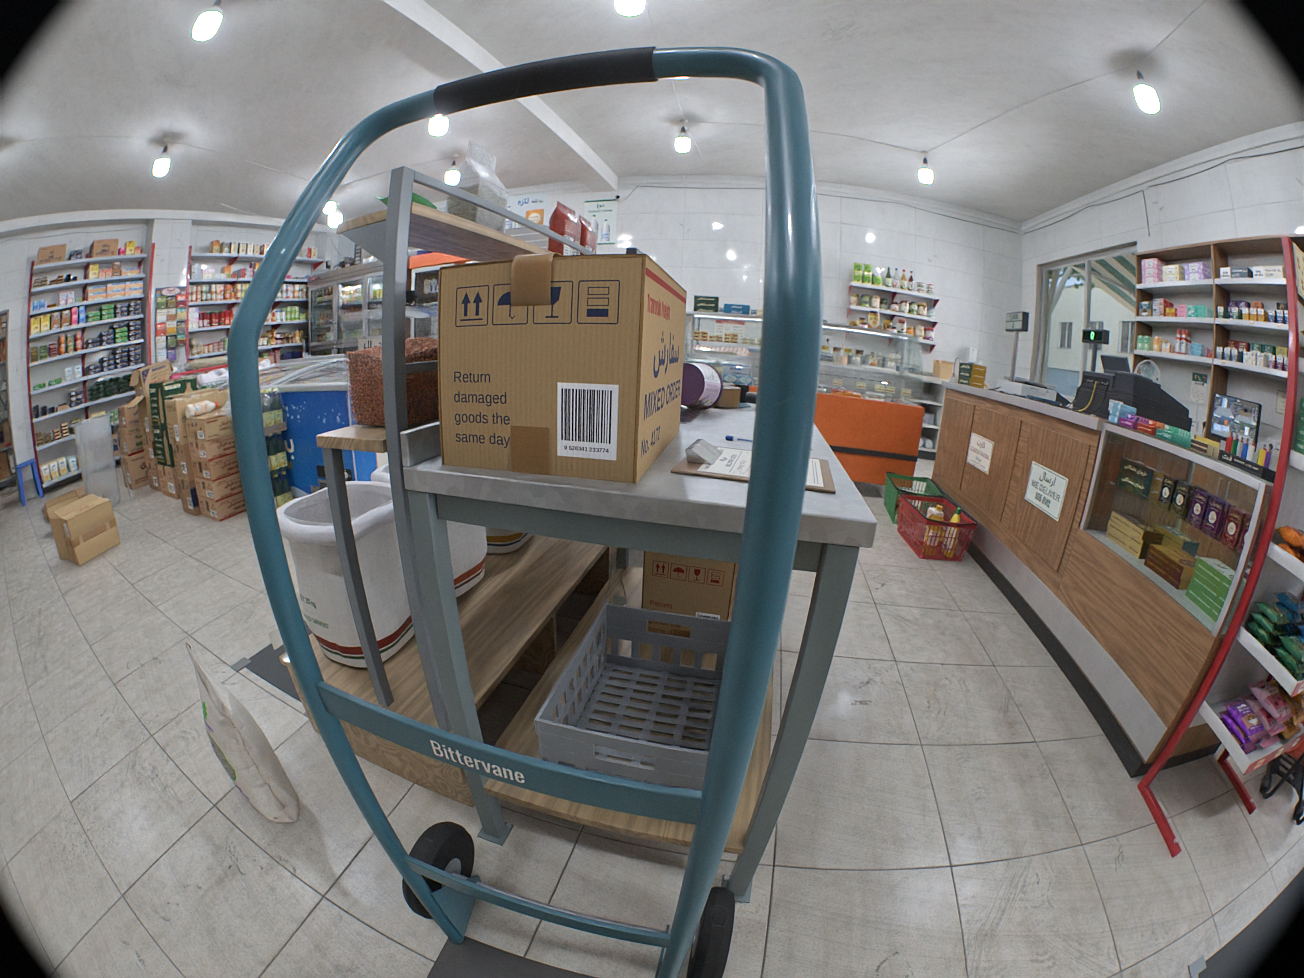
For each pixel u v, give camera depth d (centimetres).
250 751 63.8
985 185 335.6
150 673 91.6
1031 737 98.6
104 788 45.8
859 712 119.8
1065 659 124.0
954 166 319.0
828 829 83.0
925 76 195.0
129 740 64.5
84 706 63.3
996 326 445.9
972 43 141.0
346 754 36.4
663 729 91.0
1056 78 132.6
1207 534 140.0
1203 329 150.3
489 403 52.8
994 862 64.6
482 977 47.9
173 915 30.8
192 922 32.5
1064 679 120.0
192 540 185.9
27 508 171.6
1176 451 76.6
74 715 57.6
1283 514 38.3
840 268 475.7
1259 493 43.2
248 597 148.2
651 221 506.8
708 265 509.2
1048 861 59.1
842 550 46.0
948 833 75.8
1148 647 79.5
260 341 507.2
